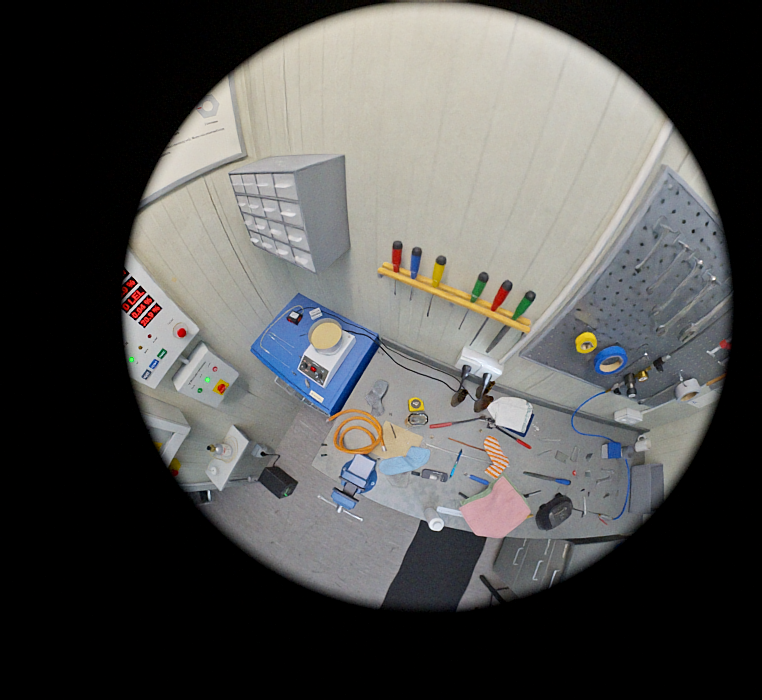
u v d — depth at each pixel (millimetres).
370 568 653
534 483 613
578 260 367
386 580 598
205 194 337
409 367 933
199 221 357
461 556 786
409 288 655
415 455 675
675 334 301
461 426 784
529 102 199
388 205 464
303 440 1246
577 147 218
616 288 339
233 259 556
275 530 667
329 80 240
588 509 485
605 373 458
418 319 756
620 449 634
